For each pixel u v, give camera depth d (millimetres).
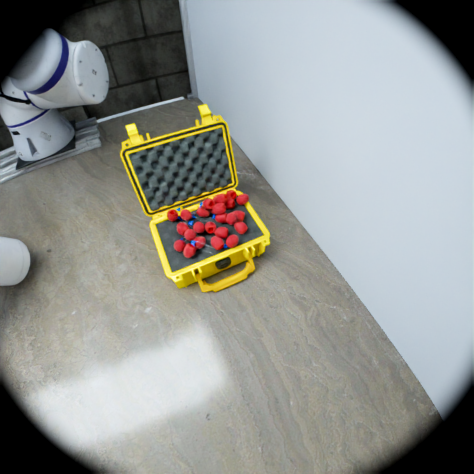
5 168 678
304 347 406
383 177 310
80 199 623
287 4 332
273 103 484
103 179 667
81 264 507
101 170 691
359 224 386
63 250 529
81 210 600
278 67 422
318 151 414
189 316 441
